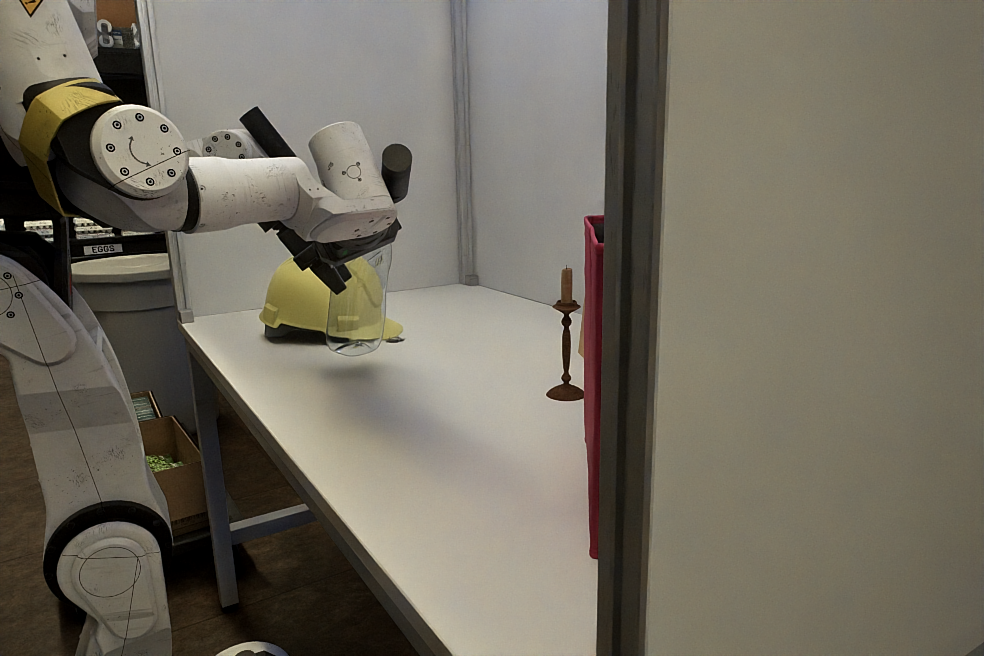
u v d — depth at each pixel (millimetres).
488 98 1765
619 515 328
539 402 1021
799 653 390
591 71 1425
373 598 1809
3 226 5945
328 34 1658
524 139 1659
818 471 363
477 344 1338
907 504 421
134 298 2652
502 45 1679
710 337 299
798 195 311
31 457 2724
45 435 824
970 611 502
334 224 754
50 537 849
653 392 290
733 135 282
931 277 383
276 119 1635
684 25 258
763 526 347
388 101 1766
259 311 1670
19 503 2357
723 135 279
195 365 1602
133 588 861
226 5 1534
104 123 570
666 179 268
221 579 1735
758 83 284
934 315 393
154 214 627
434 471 806
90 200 623
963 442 443
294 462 841
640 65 270
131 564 854
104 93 581
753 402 324
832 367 351
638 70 280
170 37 1491
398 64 1760
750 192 294
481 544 653
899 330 377
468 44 1808
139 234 6638
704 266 289
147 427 2129
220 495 1692
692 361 296
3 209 750
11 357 770
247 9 1557
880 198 344
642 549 311
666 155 266
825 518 376
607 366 313
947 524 455
